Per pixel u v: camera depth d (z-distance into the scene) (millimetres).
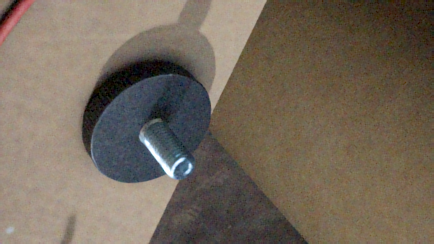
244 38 238
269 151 1238
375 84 1081
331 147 1105
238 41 238
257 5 233
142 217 265
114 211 255
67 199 239
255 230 1936
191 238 1806
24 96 206
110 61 215
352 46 1138
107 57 213
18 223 234
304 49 1190
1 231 232
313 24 1203
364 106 1077
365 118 1069
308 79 1164
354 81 1105
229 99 1325
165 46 223
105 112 213
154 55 222
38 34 197
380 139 1042
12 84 202
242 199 1822
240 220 1872
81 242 255
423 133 1002
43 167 226
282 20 1245
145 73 216
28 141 216
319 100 1138
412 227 979
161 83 218
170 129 224
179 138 236
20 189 226
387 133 1037
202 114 235
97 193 245
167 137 218
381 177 1027
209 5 222
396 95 1053
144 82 214
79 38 204
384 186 1021
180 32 223
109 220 256
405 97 1043
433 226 954
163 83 218
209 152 1649
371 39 1129
